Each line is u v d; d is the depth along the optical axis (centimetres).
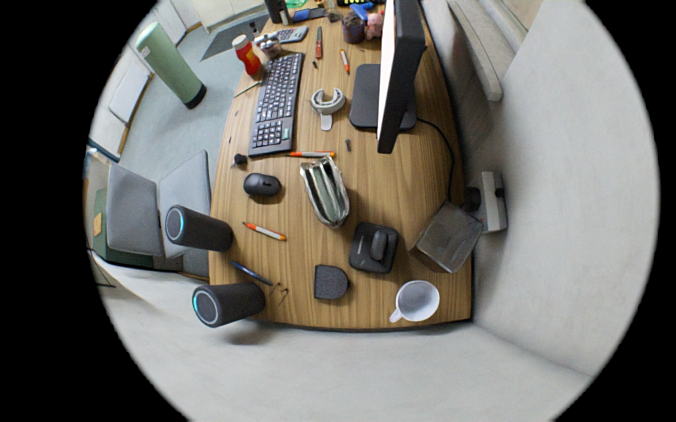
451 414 15.8
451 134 65.3
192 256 129.1
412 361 34.9
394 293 55.5
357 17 68.3
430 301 49.6
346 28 67.2
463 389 21.4
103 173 67.8
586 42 12.0
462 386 22.3
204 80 169.0
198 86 149.6
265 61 74.8
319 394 22.6
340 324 53.6
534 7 129.8
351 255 55.1
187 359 20.4
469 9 47.1
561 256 24.3
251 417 12.9
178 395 9.6
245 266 57.2
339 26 78.7
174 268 115.6
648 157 7.3
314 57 73.9
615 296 11.0
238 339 38.8
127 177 64.9
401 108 35.2
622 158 12.0
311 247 58.4
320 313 54.3
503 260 42.9
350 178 62.5
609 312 11.2
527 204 34.8
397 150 64.2
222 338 36.4
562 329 19.8
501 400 15.3
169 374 12.9
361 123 64.3
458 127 68.5
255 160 64.4
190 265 127.5
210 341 32.3
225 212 60.8
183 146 150.8
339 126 66.3
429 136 65.2
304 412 17.2
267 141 63.5
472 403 17.0
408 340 47.5
